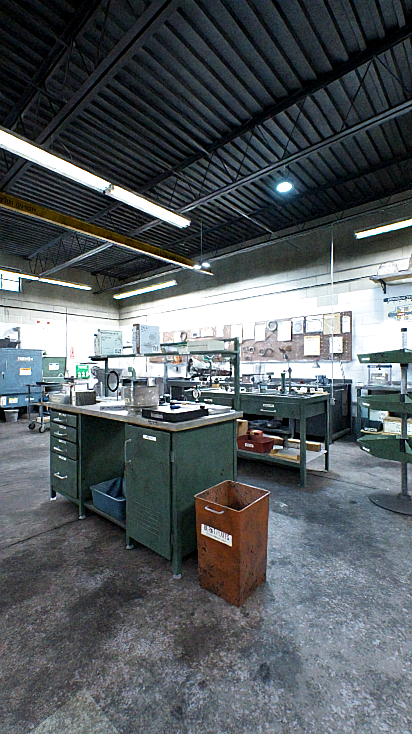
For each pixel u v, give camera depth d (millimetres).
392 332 5303
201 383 4252
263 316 6923
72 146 4227
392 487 3194
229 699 1172
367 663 1310
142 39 2176
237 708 1141
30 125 3856
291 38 2809
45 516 2612
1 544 2203
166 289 8986
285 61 3021
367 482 3334
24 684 1231
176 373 8736
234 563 1617
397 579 1823
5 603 1653
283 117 3702
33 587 1772
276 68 3132
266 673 1270
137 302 9871
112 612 1589
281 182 3432
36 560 2019
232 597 1633
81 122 3763
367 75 3213
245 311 7232
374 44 2903
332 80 3183
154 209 3935
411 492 3028
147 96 3450
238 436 4219
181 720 1103
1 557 2052
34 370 7644
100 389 5084
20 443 5108
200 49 2941
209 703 1158
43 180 4995
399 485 3246
